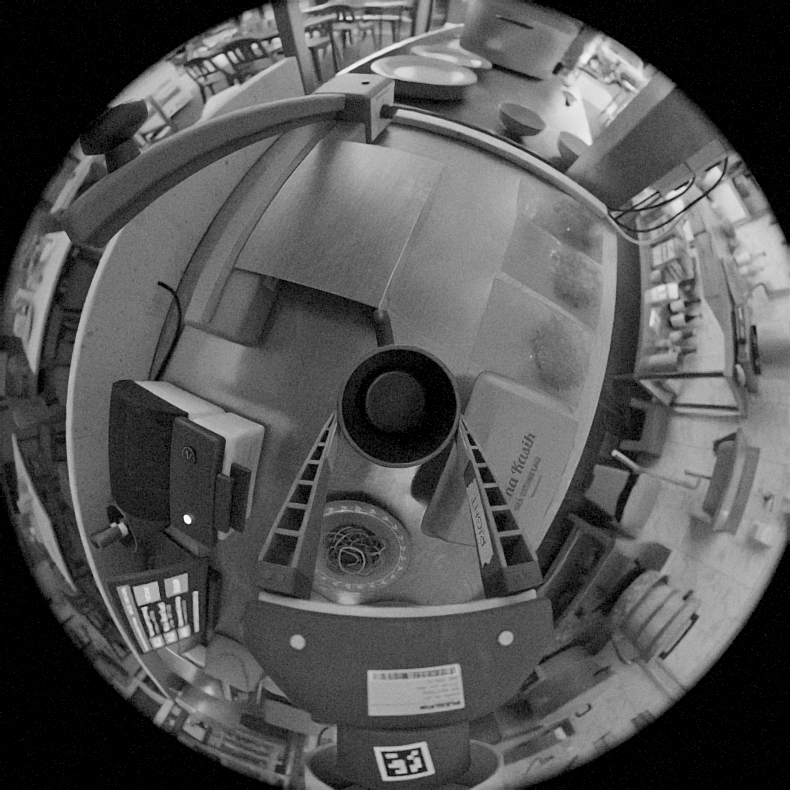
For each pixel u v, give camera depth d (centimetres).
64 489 52.3
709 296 51.1
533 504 19.5
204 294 18.9
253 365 25.1
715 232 40.7
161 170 5.9
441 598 27.2
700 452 73.3
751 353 32.7
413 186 19.7
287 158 18.9
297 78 15.6
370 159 19.3
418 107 30.2
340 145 19.0
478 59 26.3
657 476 93.9
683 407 91.1
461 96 28.5
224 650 22.0
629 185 20.8
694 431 81.5
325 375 25.6
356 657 5.1
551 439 19.4
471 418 21.8
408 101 30.0
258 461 25.3
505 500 11.9
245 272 19.2
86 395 13.0
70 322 60.5
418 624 6.3
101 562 12.5
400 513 26.5
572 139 28.5
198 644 21.6
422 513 26.7
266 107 9.1
